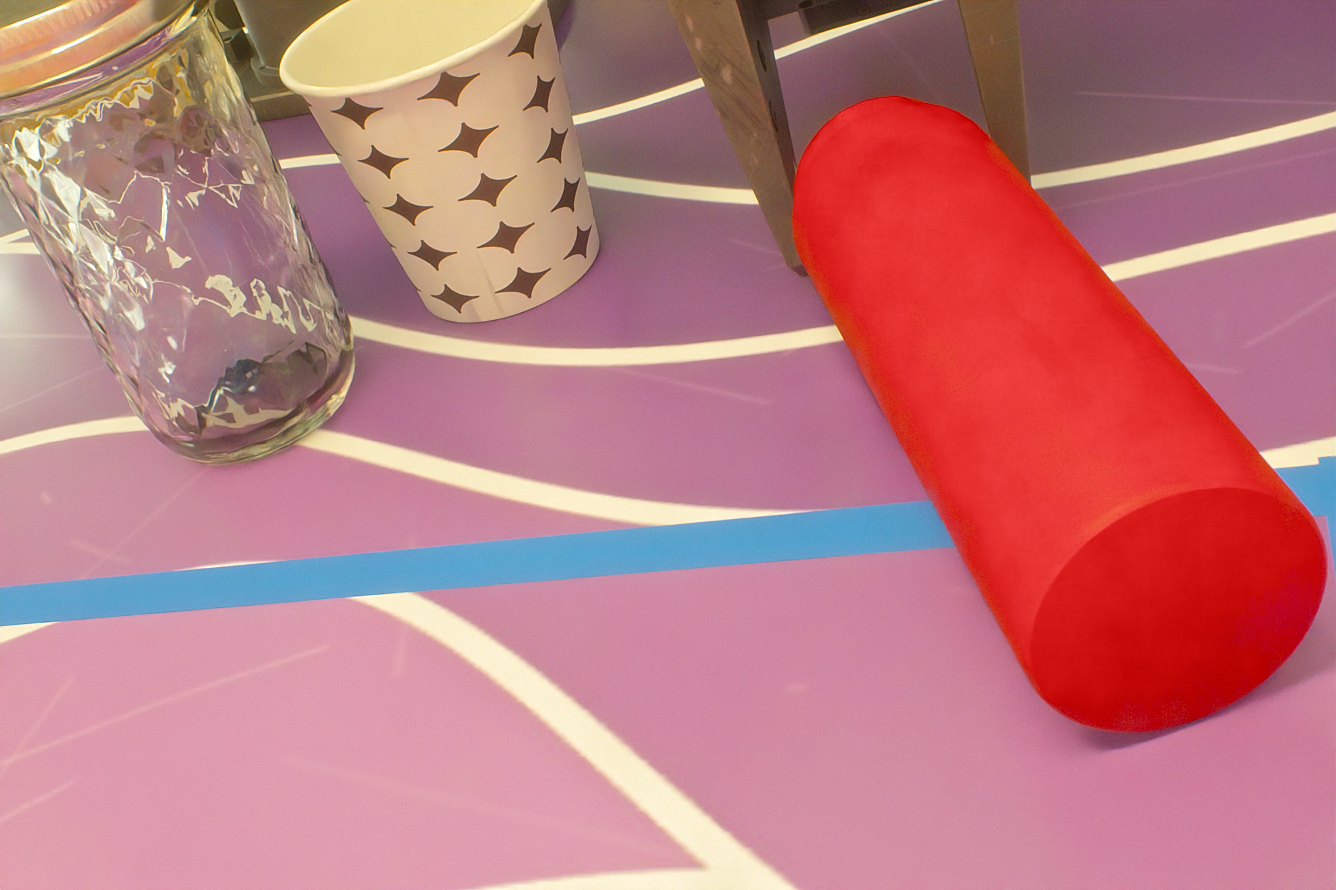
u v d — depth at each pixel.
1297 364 0.359
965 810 0.290
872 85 0.527
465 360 0.464
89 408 0.507
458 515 0.405
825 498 0.370
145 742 0.371
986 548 0.286
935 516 0.354
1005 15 0.392
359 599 0.390
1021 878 0.276
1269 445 0.342
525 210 0.457
